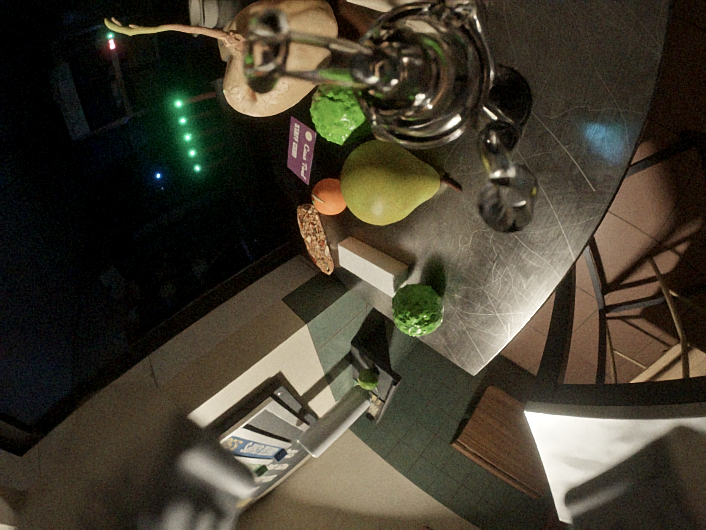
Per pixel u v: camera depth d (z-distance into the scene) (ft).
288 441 1.760
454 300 0.767
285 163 1.079
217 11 0.838
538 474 2.346
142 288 4.763
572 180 0.331
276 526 2.321
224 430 0.948
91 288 6.417
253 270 1.570
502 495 2.427
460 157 0.499
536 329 3.557
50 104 5.357
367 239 0.945
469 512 2.340
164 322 1.170
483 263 0.609
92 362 4.125
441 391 4.130
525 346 3.916
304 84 0.499
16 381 1.538
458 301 0.755
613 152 0.238
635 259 1.753
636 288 1.839
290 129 0.895
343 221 0.997
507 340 0.667
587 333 2.725
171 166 12.790
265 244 2.430
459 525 2.200
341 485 2.932
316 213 1.109
